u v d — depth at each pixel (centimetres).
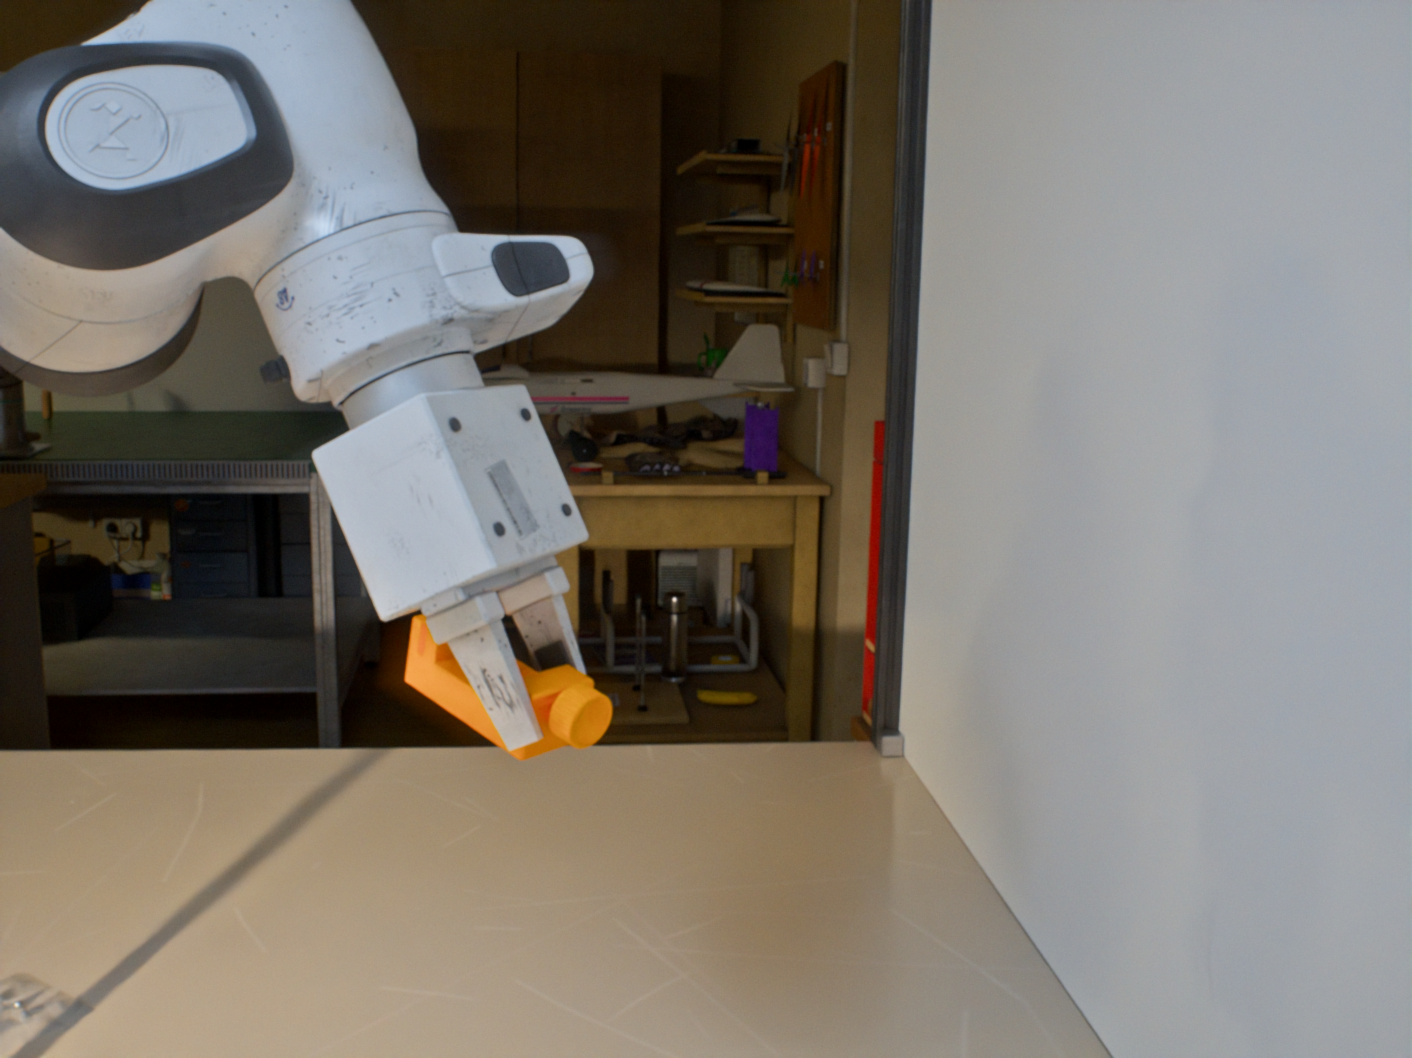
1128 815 67.5
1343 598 48.7
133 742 369.5
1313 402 50.7
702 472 319.4
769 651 409.8
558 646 58.4
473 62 464.0
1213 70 58.3
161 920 81.5
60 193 47.1
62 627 378.7
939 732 101.9
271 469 325.0
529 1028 71.0
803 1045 70.0
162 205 48.5
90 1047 67.8
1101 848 70.9
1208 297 59.1
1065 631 76.3
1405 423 44.9
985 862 90.6
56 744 366.0
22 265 49.2
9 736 261.6
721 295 363.6
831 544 325.0
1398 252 45.2
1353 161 47.8
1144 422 65.8
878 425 151.7
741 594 396.8
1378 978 46.1
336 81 53.6
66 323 52.9
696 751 112.9
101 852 90.6
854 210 302.6
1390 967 45.5
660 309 524.6
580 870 90.1
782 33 384.1
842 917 84.2
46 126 47.2
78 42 480.8
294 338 53.7
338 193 53.1
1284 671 52.8
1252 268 55.2
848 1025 72.0
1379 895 46.2
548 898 86.0
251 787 102.9
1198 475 60.1
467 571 52.4
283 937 80.0
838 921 83.7
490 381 352.0
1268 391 54.0
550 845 93.9
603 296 484.6
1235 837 56.5
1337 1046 48.6
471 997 74.0
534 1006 73.2
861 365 309.2
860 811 101.0
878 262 305.4
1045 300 79.5
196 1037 69.1
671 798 102.8
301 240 52.8
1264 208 54.2
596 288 483.7
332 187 53.1
